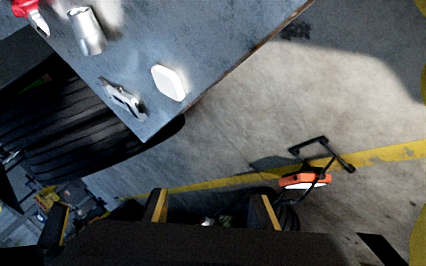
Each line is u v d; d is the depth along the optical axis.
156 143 2.063
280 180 1.825
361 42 1.213
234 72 1.844
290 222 2.153
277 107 1.801
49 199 12.907
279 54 1.525
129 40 0.369
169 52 0.329
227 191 3.199
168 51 0.329
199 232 0.131
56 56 2.093
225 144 2.533
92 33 0.377
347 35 1.232
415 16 1.033
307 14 1.284
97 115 1.954
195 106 2.436
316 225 2.442
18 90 2.094
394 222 1.804
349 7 1.154
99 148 1.907
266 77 1.694
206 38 0.275
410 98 1.235
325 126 1.649
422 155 1.375
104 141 1.908
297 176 1.677
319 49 1.358
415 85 1.187
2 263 0.362
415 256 0.400
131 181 6.280
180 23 0.285
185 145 3.111
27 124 1.892
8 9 3.946
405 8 1.036
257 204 0.185
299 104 1.666
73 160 1.919
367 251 2.206
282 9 0.205
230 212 2.665
